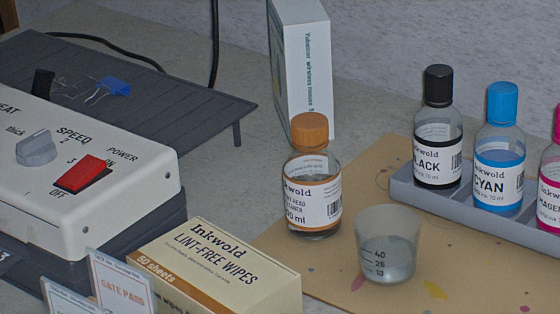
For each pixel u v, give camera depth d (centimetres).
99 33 132.0
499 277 87.8
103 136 90.5
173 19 132.5
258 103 115.2
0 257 85.6
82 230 81.9
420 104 113.5
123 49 126.5
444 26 108.4
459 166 96.0
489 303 85.0
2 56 117.4
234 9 125.4
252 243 93.2
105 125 92.1
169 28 132.4
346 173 102.1
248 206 98.6
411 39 111.7
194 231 87.8
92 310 71.2
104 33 132.0
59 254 82.7
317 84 104.3
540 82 104.5
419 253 91.0
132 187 85.2
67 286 83.5
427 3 108.5
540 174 89.0
